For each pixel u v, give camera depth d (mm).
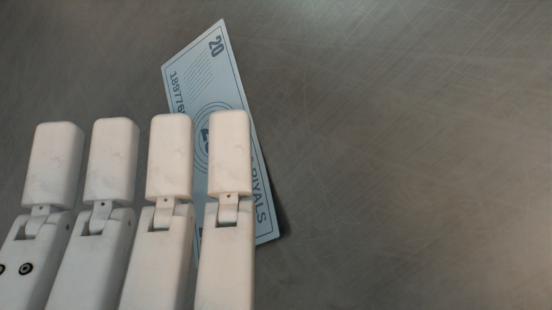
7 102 435
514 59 157
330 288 189
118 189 119
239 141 122
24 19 438
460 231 160
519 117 154
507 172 153
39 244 110
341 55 203
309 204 202
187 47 272
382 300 174
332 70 204
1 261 108
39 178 121
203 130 252
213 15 262
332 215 193
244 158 121
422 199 170
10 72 441
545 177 146
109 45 331
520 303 146
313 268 195
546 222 144
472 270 156
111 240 110
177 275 103
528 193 149
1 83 451
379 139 185
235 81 242
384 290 174
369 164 186
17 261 107
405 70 182
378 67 190
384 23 191
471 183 160
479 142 161
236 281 100
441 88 172
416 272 168
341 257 188
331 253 191
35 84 401
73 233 112
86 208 318
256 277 214
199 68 262
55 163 123
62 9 389
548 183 146
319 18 213
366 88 192
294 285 200
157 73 288
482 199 157
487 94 161
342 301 185
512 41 159
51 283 111
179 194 117
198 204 244
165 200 120
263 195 215
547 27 152
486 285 152
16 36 445
